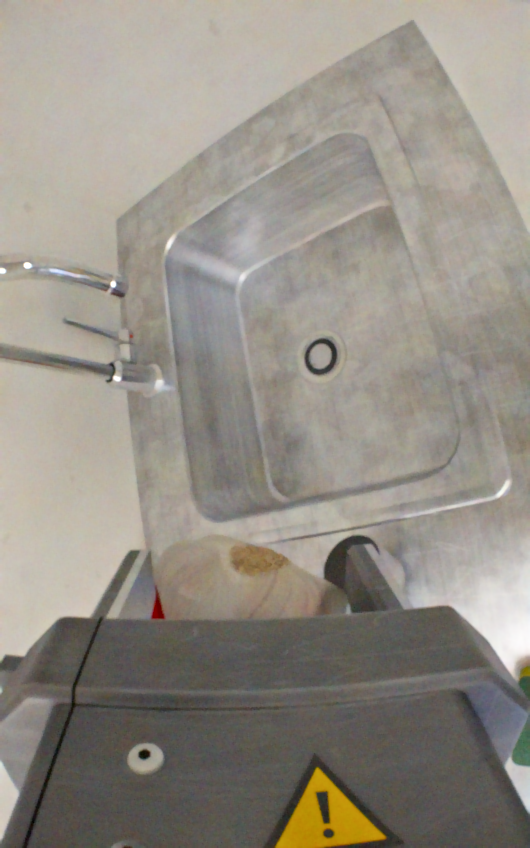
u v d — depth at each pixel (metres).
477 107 0.665
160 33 0.470
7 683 0.087
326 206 0.690
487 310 0.431
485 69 0.582
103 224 0.786
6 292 0.592
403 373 0.655
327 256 0.739
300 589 0.147
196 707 0.074
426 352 0.637
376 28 0.506
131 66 0.510
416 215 0.475
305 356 0.751
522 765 0.343
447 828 0.051
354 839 0.050
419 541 0.457
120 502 0.678
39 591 0.530
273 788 0.059
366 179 0.636
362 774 0.061
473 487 0.428
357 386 0.695
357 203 0.690
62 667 0.079
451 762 0.062
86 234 0.746
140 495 0.704
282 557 0.159
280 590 0.145
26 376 0.595
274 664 0.083
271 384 0.786
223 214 0.678
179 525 0.648
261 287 0.813
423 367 0.638
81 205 0.749
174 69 0.531
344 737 0.069
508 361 0.418
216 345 0.765
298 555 0.537
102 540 0.633
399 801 0.056
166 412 0.678
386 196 0.668
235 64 0.542
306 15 0.478
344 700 0.076
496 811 0.052
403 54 0.492
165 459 0.672
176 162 0.714
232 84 0.577
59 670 0.078
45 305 0.646
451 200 0.456
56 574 0.557
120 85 0.536
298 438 0.748
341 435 0.705
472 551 0.425
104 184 0.724
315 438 0.731
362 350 0.694
